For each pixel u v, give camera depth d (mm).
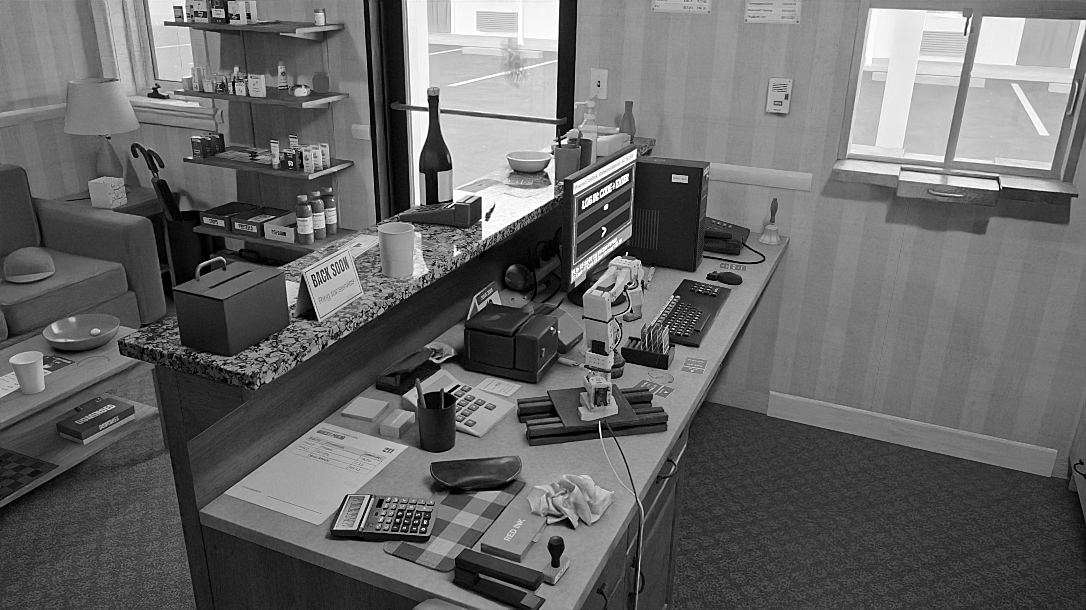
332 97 3584
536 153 2698
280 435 1679
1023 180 2690
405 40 3635
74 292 3444
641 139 3135
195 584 1588
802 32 2855
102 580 2420
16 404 2497
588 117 2660
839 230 3022
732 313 2387
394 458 1665
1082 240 2715
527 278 2486
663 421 1766
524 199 2320
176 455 1472
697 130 3115
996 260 2840
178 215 4064
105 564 2484
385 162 3813
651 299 2477
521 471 1631
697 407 2231
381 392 1919
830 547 2612
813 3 2811
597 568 1380
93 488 2836
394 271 1728
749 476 2967
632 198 2594
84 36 4176
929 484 2939
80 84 3957
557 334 2045
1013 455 3021
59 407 2610
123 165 4441
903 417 3153
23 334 3287
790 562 2543
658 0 3014
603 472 1633
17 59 3888
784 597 2402
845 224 3006
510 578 1273
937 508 2809
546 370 2011
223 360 1367
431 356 2029
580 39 3184
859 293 3067
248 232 3816
